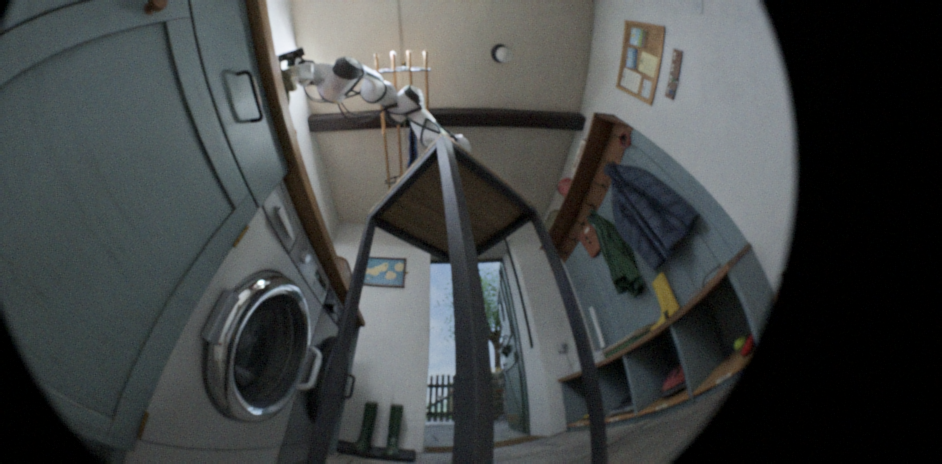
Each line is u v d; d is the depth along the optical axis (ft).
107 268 0.465
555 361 3.739
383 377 4.302
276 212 1.980
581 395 2.540
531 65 5.067
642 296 2.513
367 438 2.659
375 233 8.550
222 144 1.252
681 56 1.619
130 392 0.287
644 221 2.671
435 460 2.009
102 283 0.418
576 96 5.228
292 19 5.113
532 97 5.529
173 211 0.892
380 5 4.819
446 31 4.989
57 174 0.282
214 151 1.185
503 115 5.582
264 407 1.115
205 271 1.036
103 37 0.402
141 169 0.712
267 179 1.740
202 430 0.566
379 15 4.962
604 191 4.396
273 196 1.945
